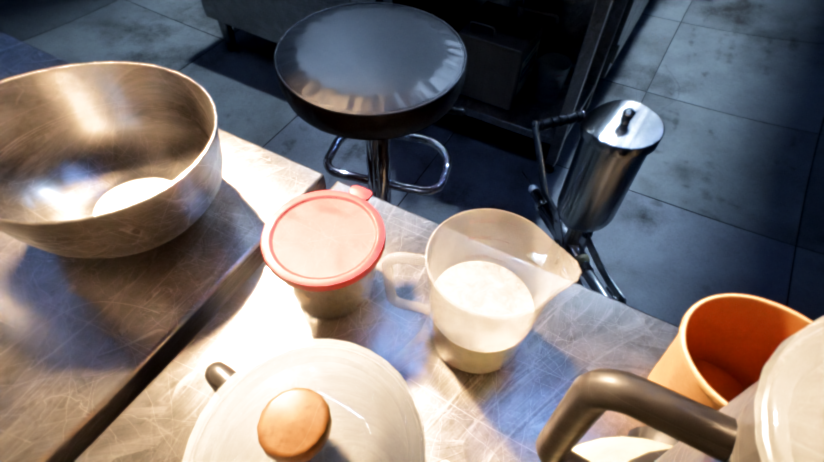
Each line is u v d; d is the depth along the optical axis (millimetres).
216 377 345
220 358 524
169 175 674
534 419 491
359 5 1047
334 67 905
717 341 499
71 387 507
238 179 678
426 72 904
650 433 402
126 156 676
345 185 675
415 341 538
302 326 547
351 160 1921
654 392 189
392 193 1821
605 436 484
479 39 1709
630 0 1763
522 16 1739
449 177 1875
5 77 787
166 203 520
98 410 497
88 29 2381
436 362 524
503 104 1843
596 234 1719
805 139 2008
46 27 2365
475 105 1878
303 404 255
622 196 1236
